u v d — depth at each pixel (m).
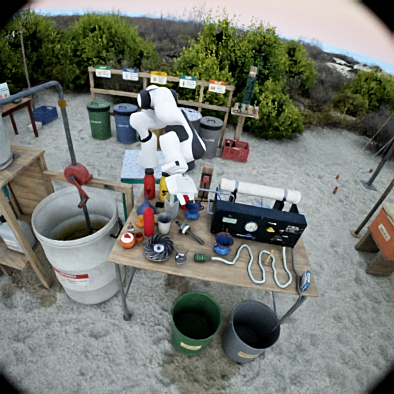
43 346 1.335
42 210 1.362
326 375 1.396
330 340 1.596
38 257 1.841
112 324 1.529
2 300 1.504
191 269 1.088
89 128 3.867
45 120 3.764
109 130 3.594
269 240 1.246
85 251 1.238
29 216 1.714
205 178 1.378
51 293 1.625
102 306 1.616
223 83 3.196
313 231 2.535
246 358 1.345
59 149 3.222
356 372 1.406
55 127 3.772
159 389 1.264
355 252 2.352
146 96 1.121
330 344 1.572
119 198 2.559
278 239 1.188
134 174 1.591
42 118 3.726
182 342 1.300
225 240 1.194
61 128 3.763
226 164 3.464
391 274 2.155
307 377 1.385
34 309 1.508
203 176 1.395
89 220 1.513
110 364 1.332
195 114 2.918
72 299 1.618
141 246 1.156
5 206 1.119
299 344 1.562
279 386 1.335
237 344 1.278
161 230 1.215
